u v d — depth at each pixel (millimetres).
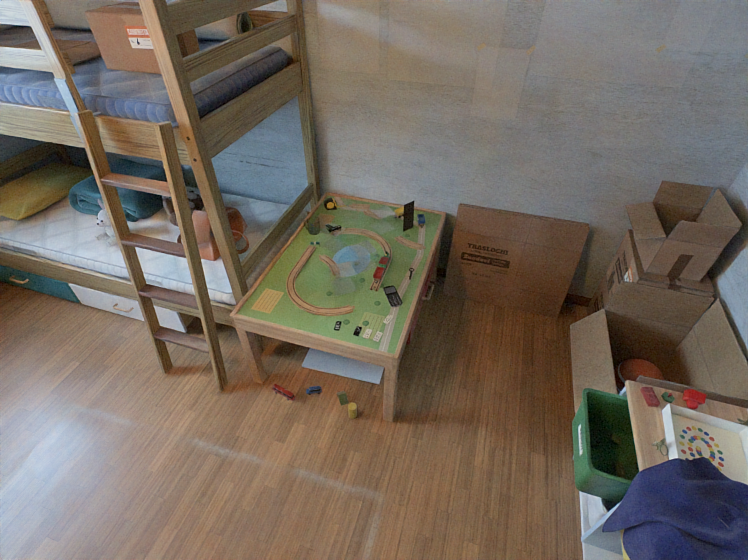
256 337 2134
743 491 1091
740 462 1194
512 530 1601
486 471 1770
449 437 1884
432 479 1745
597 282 2378
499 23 1715
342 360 2191
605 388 1635
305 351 2252
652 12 1545
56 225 2431
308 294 1874
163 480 1743
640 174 1927
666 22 1551
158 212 2536
